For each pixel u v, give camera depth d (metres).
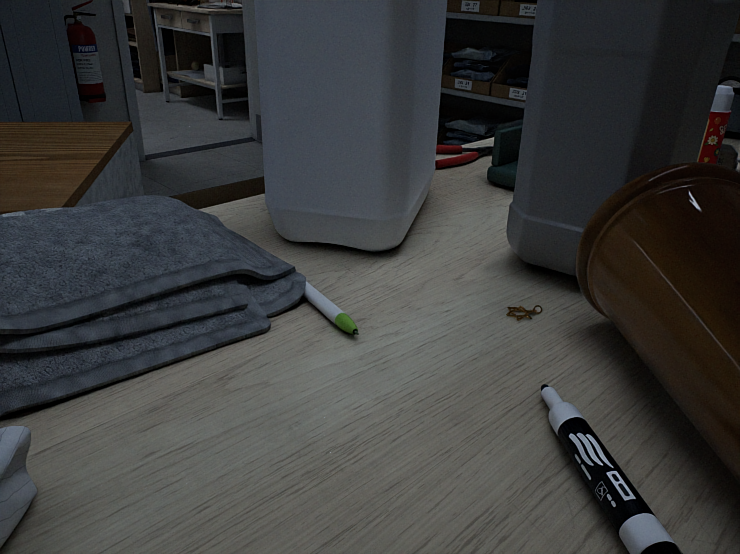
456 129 3.834
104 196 1.181
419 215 0.619
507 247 0.552
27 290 0.358
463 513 0.278
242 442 0.316
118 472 0.295
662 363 0.318
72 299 0.365
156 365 0.369
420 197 0.577
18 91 2.927
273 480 0.293
